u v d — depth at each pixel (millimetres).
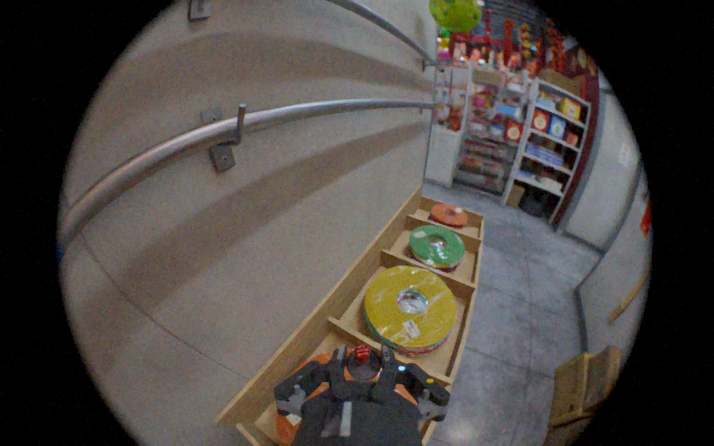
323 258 446
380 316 533
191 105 126
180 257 171
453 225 887
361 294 714
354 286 645
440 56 2622
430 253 723
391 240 855
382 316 533
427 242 768
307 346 491
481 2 1575
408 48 424
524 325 1057
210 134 124
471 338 1066
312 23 178
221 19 91
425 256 714
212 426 245
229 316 257
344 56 261
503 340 1011
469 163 2387
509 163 2368
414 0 328
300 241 356
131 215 111
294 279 377
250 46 140
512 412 637
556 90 1126
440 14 342
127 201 104
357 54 282
